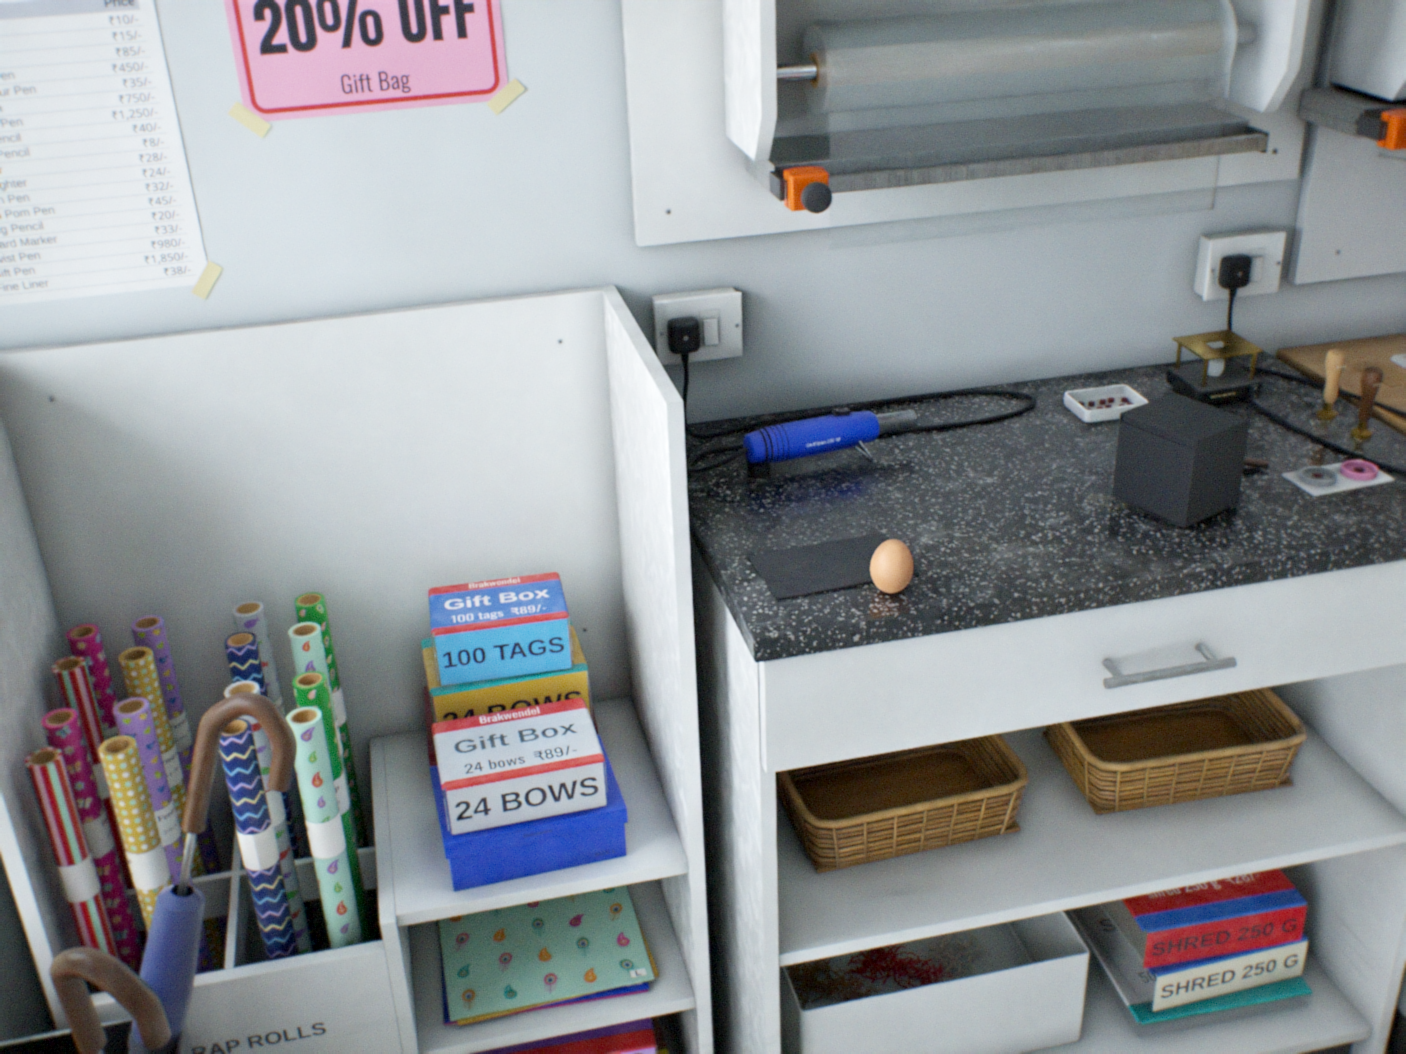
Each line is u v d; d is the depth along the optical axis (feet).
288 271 5.787
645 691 6.425
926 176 5.535
